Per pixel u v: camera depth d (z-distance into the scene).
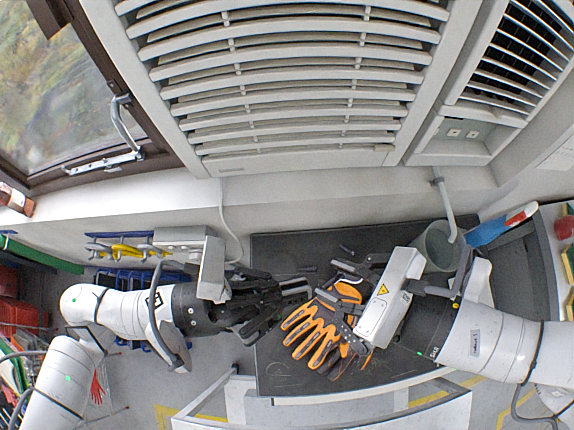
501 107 0.235
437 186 0.411
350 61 0.186
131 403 0.908
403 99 0.225
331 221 0.529
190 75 0.186
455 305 0.168
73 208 0.419
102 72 0.212
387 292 0.171
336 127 0.271
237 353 1.113
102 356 0.189
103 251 0.526
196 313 0.225
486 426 0.710
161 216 0.435
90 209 0.415
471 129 0.315
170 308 0.222
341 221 0.535
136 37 0.140
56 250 0.789
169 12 0.118
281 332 0.471
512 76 0.190
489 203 0.503
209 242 0.258
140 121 0.321
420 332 0.171
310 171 0.430
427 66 0.182
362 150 0.318
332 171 0.429
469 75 0.178
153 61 0.178
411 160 0.345
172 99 0.230
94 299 0.208
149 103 0.200
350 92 0.218
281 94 0.218
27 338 0.600
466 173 0.423
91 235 0.524
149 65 0.173
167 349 0.172
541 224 0.473
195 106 0.219
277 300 0.259
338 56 0.186
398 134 0.284
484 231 0.436
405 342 0.183
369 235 0.557
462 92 0.220
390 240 0.550
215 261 0.228
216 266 0.221
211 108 0.225
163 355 0.183
